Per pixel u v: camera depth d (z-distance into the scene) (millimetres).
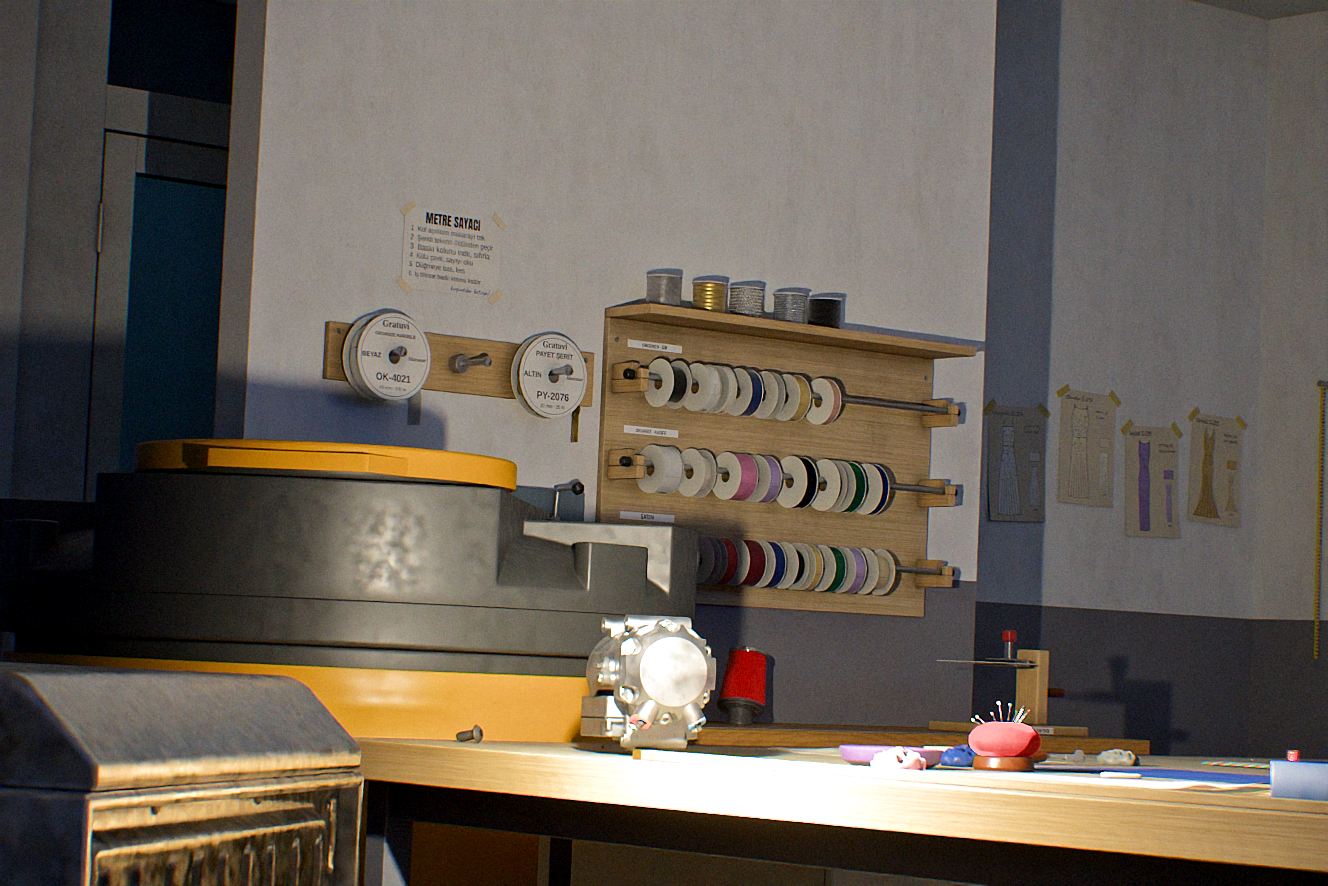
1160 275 8541
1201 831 2615
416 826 3871
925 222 6404
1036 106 8259
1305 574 8599
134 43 8993
